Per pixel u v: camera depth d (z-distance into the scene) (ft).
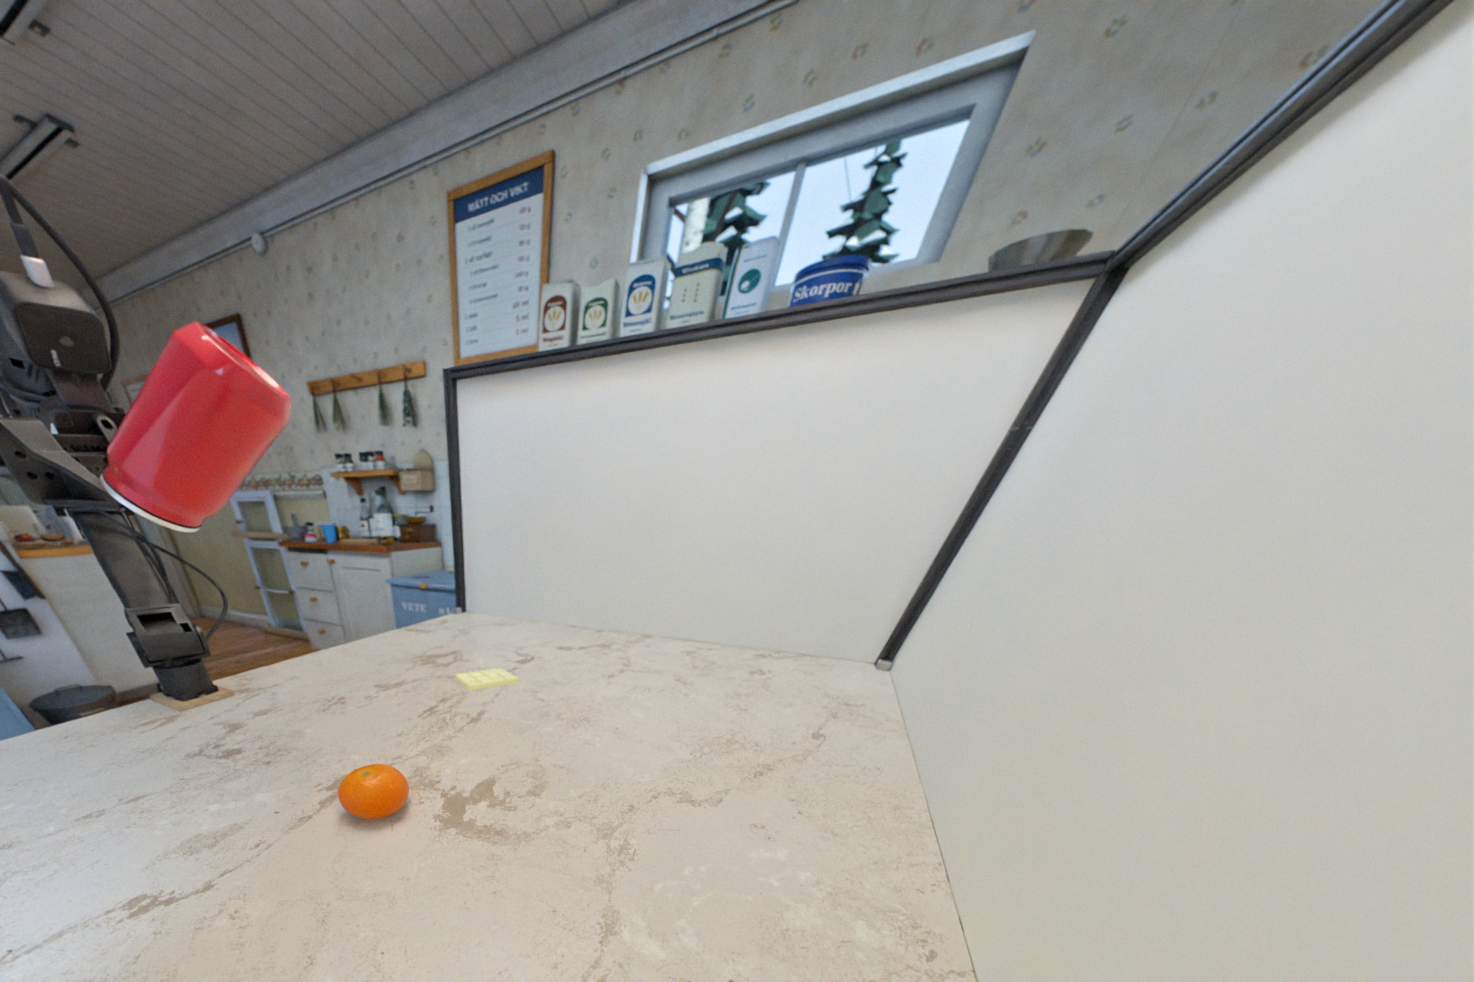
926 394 2.013
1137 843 0.679
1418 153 0.698
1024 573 1.410
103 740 1.811
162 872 1.156
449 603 6.623
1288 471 0.690
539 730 1.877
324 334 7.037
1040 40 3.194
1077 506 1.263
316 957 0.937
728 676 2.457
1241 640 0.653
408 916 1.030
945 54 3.393
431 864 1.179
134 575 1.911
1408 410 0.567
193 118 5.019
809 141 4.065
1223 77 2.965
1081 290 1.693
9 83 4.595
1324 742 0.511
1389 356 0.616
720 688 2.297
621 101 4.304
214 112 4.943
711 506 2.641
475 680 2.329
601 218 4.793
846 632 2.634
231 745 1.769
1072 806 0.832
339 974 0.903
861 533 2.371
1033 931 0.801
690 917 1.024
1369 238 0.720
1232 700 0.630
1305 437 0.686
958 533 2.158
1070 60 3.178
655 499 2.768
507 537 3.394
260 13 3.952
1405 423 0.564
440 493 7.441
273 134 5.239
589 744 1.766
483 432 3.075
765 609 2.782
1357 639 0.521
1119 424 1.226
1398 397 0.584
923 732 1.674
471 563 3.675
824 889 1.097
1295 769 0.527
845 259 3.749
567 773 1.575
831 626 2.656
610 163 4.551
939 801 1.335
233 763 1.645
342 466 7.836
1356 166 0.805
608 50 4.137
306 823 1.333
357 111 4.939
